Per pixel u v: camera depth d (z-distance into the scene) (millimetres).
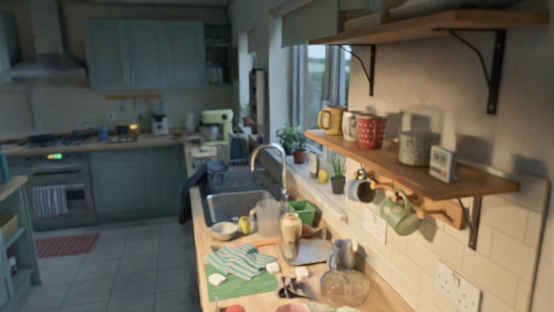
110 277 3056
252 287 1336
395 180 806
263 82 2739
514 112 748
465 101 873
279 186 2444
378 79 1239
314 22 1977
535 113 704
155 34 4005
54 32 3816
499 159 791
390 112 1183
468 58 854
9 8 3876
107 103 4313
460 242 909
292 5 2191
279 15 2503
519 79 732
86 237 3774
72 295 2819
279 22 2609
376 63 1244
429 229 1021
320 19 1895
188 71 4177
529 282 732
